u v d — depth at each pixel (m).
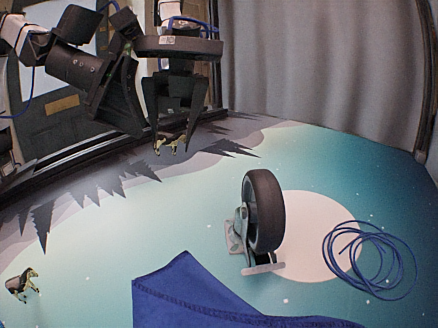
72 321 0.098
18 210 0.242
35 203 0.273
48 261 0.159
